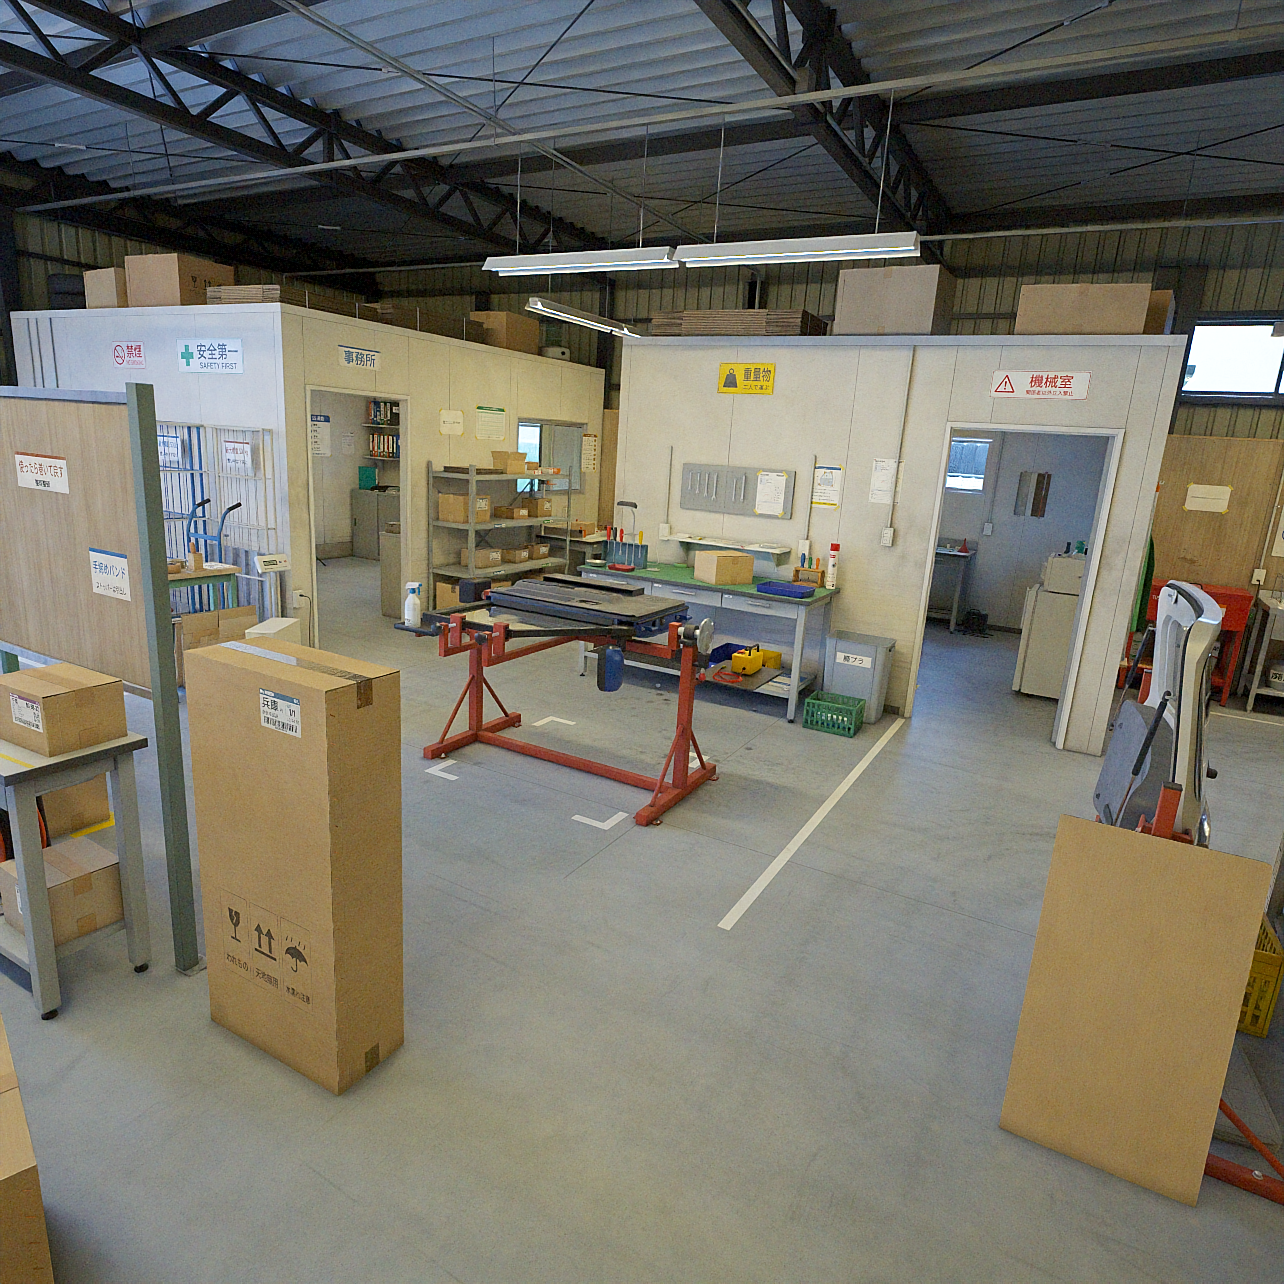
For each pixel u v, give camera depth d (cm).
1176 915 203.6
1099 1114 213.6
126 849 253.3
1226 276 664.5
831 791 443.7
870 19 430.5
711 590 558.2
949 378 528.2
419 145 637.1
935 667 726.6
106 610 253.0
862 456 563.6
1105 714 519.4
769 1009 267.1
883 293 544.9
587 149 616.7
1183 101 499.8
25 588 274.9
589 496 954.3
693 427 620.5
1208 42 319.0
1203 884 200.7
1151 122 526.3
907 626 569.6
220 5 434.5
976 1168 211.9
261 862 219.3
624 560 626.9
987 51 445.8
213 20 438.9
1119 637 507.8
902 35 442.9
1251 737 585.5
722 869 354.0
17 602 279.3
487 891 325.2
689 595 570.4
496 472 738.1
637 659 609.2
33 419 253.6
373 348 648.0
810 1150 214.1
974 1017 269.7
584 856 357.4
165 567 237.8
